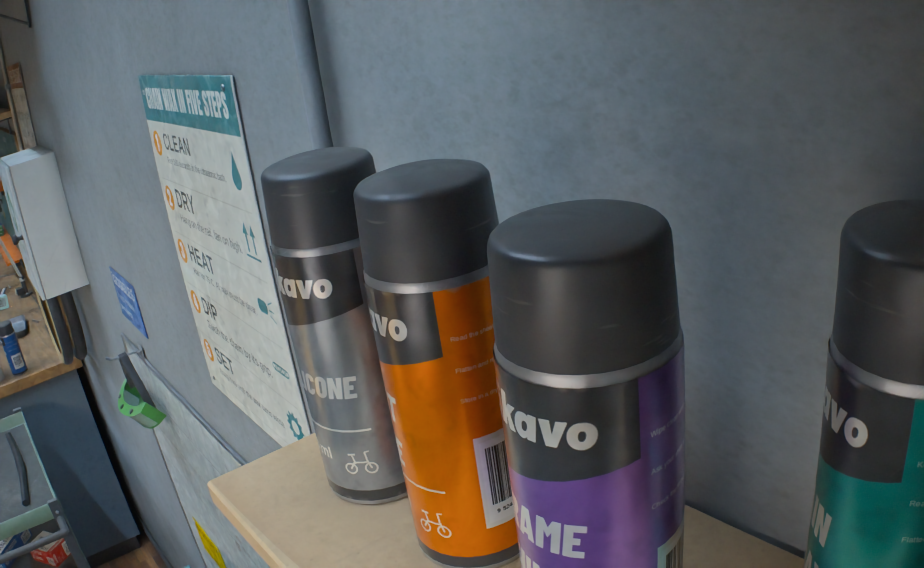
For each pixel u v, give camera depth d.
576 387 0.246
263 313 0.860
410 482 0.389
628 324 0.240
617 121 0.377
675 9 0.326
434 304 0.339
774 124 0.306
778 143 0.307
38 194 1.836
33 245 1.852
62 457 2.770
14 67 2.114
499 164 0.460
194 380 1.271
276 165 0.415
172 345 1.324
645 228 0.244
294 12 0.555
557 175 0.424
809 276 0.315
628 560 0.269
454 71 0.464
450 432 0.361
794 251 0.318
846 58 0.268
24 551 1.789
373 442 0.443
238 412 1.106
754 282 0.341
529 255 0.241
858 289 0.214
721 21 0.309
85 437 2.817
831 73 0.276
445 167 0.350
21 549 1.787
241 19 0.680
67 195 1.846
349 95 0.570
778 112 0.302
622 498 0.259
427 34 0.473
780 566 0.352
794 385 0.338
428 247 0.332
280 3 0.611
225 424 1.197
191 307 1.111
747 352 0.356
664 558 0.277
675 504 0.274
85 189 1.592
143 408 1.527
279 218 0.406
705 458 0.400
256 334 0.904
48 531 2.405
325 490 0.480
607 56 0.367
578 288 0.235
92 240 1.707
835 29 0.268
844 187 0.288
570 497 0.262
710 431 0.391
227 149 0.793
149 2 0.880
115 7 1.010
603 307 0.237
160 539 2.765
